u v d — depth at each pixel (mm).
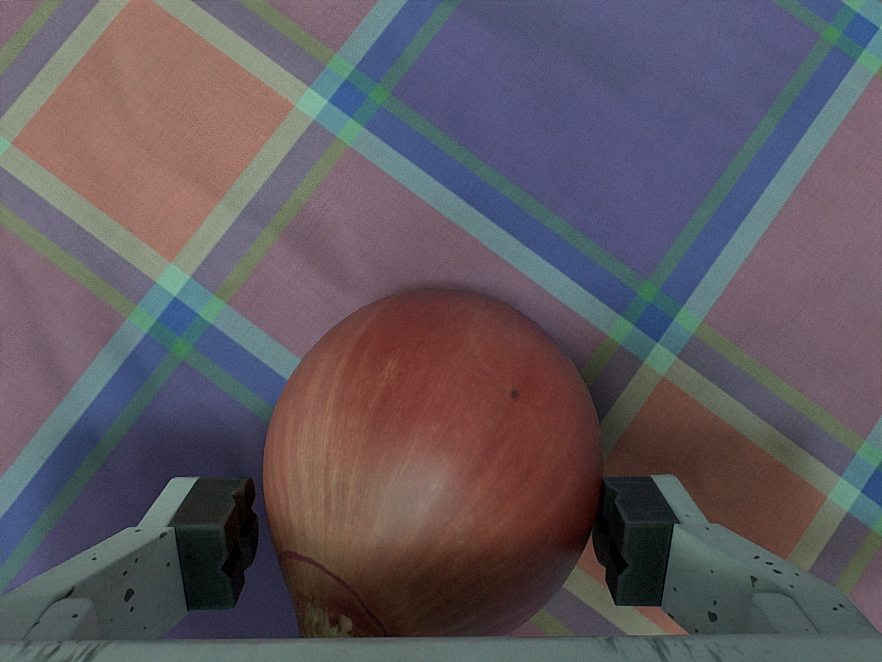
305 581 95
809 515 167
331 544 93
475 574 94
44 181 168
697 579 98
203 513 102
